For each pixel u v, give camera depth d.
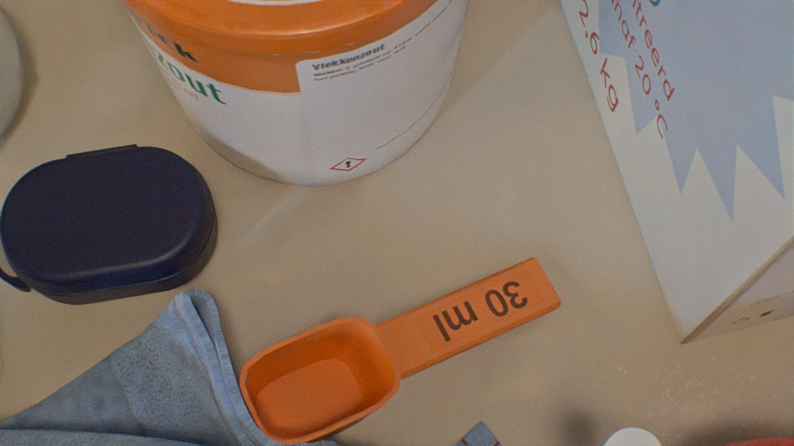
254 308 0.352
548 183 0.366
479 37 0.384
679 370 0.346
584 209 0.363
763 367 0.346
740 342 0.349
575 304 0.353
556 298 0.348
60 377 0.345
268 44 0.257
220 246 0.359
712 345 0.348
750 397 0.343
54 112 0.375
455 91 0.377
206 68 0.285
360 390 0.342
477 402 0.343
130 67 0.380
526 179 0.367
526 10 0.387
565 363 0.347
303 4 0.256
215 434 0.332
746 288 0.290
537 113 0.375
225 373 0.310
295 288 0.355
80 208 0.330
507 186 0.366
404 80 0.307
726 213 0.285
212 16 0.255
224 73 0.284
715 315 0.315
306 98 0.294
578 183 0.366
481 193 0.365
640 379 0.345
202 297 0.319
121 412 0.334
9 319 0.351
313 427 0.334
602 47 0.353
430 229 0.361
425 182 0.366
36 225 0.328
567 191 0.365
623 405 0.342
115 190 0.332
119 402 0.335
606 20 0.343
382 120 0.324
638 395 0.343
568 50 0.382
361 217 0.362
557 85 0.378
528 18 0.386
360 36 0.261
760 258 0.270
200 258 0.338
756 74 0.248
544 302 0.346
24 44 0.383
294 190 0.366
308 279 0.356
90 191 0.332
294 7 0.255
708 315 0.316
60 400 0.331
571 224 0.362
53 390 0.344
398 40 0.279
